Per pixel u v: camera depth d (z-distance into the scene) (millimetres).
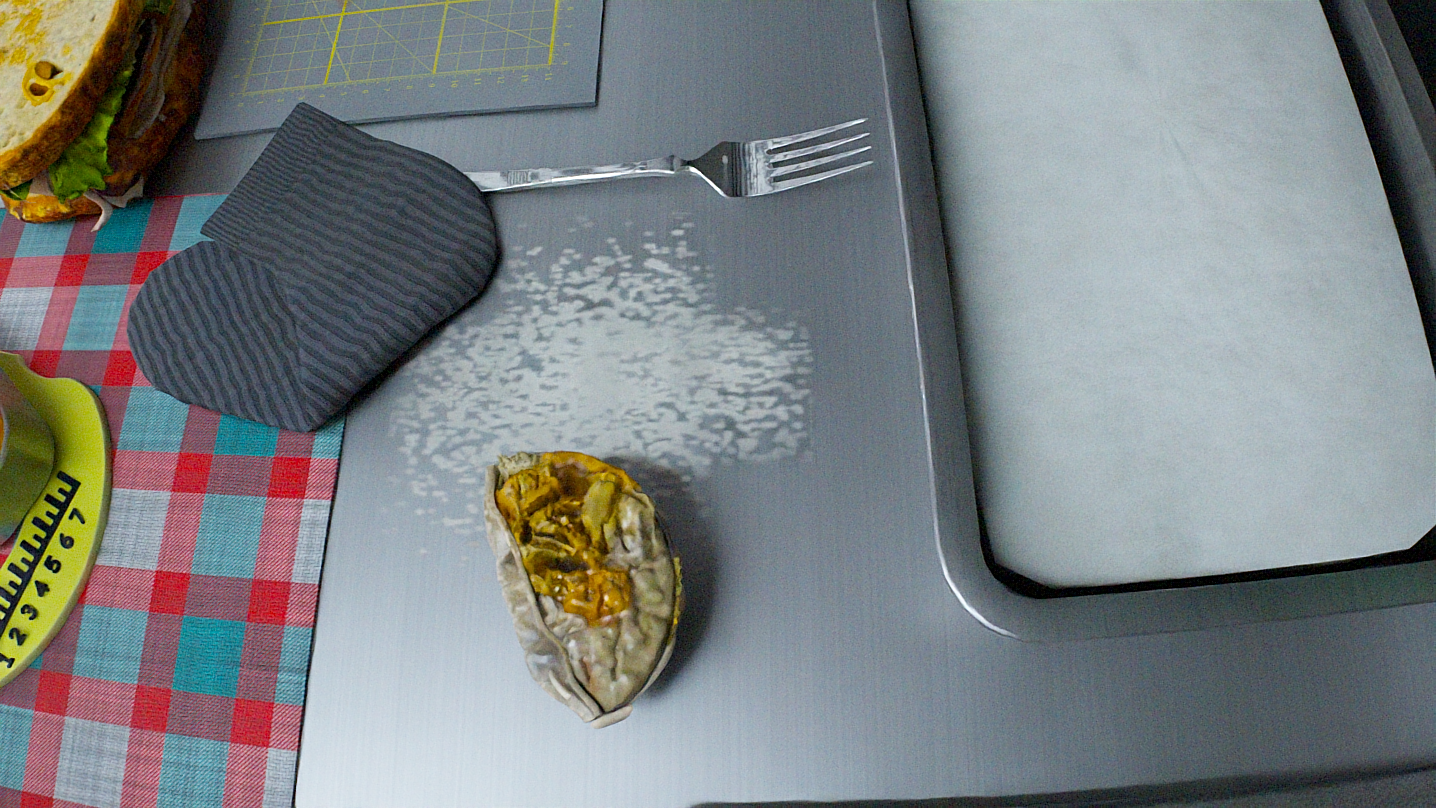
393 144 381
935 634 299
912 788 282
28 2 350
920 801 281
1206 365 284
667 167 361
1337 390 274
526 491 283
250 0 423
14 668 308
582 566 280
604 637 266
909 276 275
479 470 330
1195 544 273
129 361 356
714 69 388
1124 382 288
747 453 326
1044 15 332
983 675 293
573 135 380
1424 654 281
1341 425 272
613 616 270
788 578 310
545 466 285
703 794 286
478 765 294
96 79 337
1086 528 280
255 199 375
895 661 297
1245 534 271
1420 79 289
